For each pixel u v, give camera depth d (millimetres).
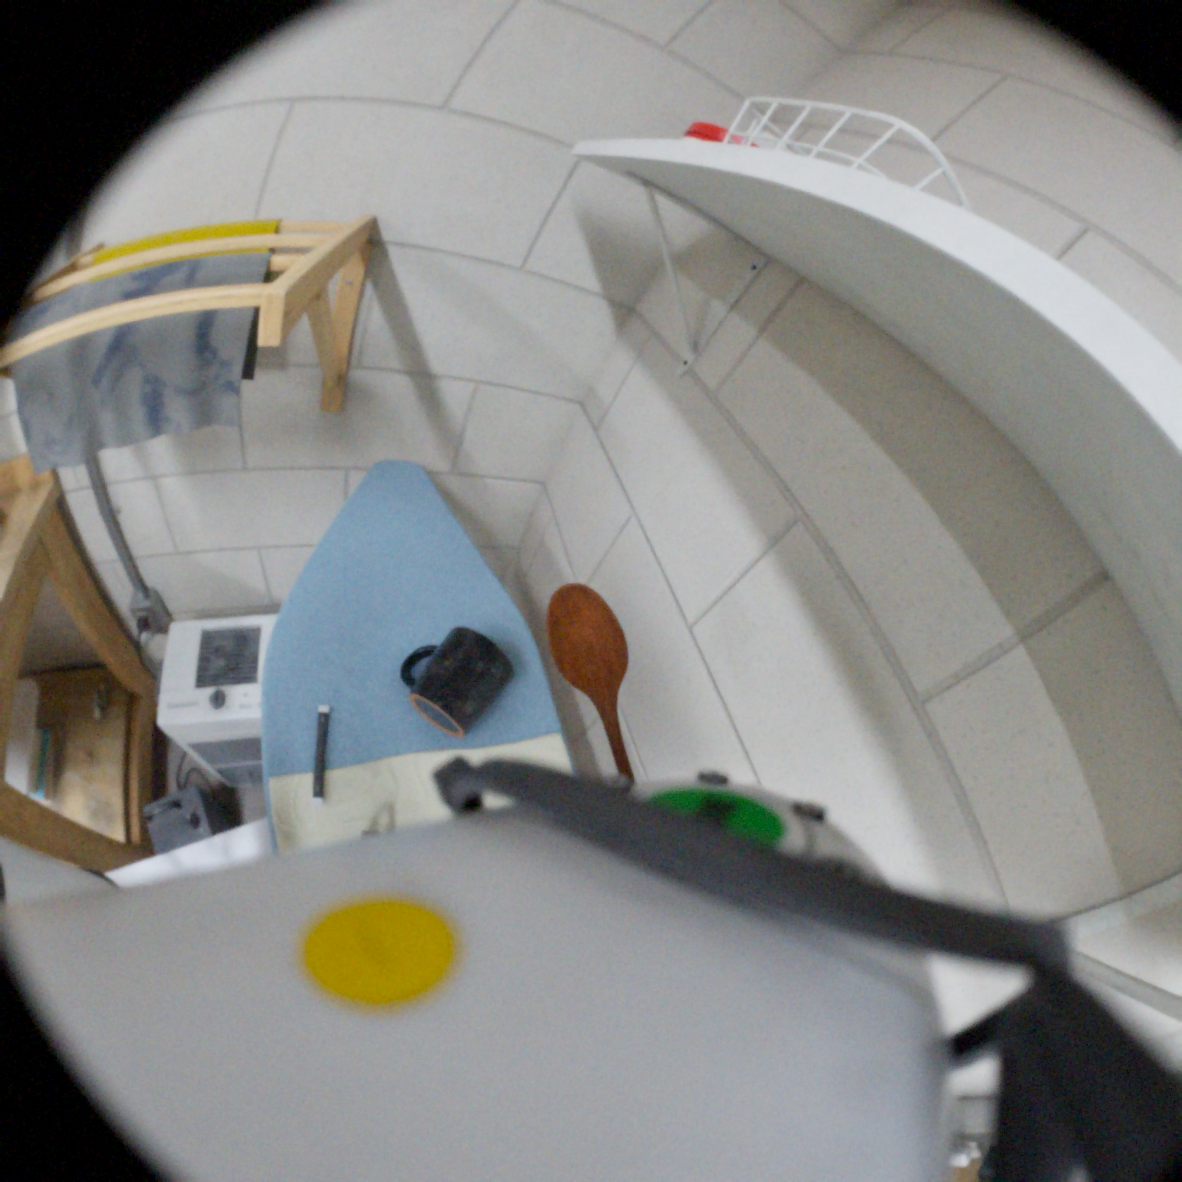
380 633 446
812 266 244
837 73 184
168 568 487
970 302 88
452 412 614
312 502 611
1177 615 90
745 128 305
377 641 440
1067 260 142
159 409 162
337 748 357
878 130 202
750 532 439
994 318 83
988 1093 197
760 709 446
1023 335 75
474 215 341
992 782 262
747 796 57
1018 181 133
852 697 361
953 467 270
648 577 583
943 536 285
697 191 201
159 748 645
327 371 380
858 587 349
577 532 737
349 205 241
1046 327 59
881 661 337
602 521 669
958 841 281
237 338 176
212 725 521
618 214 411
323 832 308
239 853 280
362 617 442
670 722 566
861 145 227
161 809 466
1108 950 160
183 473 386
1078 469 121
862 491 336
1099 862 185
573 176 337
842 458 346
